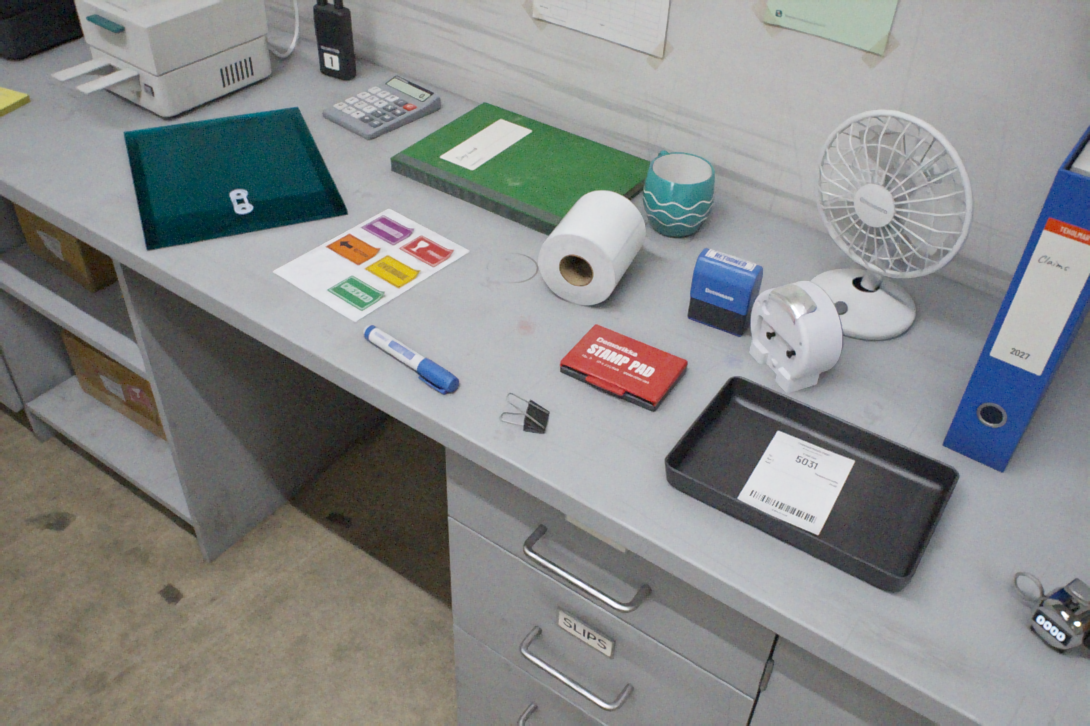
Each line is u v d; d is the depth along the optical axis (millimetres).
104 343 1588
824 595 866
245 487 1791
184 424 1595
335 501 1918
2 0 1522
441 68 1552
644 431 1011
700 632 989
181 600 1736
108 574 1771
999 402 945
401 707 1599
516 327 1129
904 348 1127
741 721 1030
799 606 857
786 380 1056
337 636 1693
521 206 1284
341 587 1769
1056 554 910
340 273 1191
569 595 1097
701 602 962
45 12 1588
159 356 1492
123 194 1307
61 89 1523
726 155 1331
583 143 1415
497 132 1430
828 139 1096
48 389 1963
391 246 1237
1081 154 846
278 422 1792
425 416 1019
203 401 1610
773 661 942
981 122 1113
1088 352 1133
